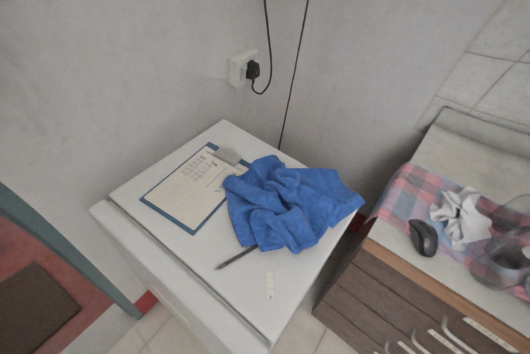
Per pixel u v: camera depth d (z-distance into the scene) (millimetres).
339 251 1558
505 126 884
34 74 482
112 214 597
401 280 705
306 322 1313
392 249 653
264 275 531
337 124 1257
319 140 1382
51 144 558
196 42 715
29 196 580
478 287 612
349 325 1057
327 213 596
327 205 601
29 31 454
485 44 801
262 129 1287
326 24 1028
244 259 549
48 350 1206
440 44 855
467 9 783
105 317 1277
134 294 1121
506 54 792
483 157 887
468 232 670
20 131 509
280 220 557
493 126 888
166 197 628
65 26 482
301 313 1337
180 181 660
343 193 669
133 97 649
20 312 1284
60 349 1206
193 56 730
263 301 501
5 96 471
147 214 602
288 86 1279
